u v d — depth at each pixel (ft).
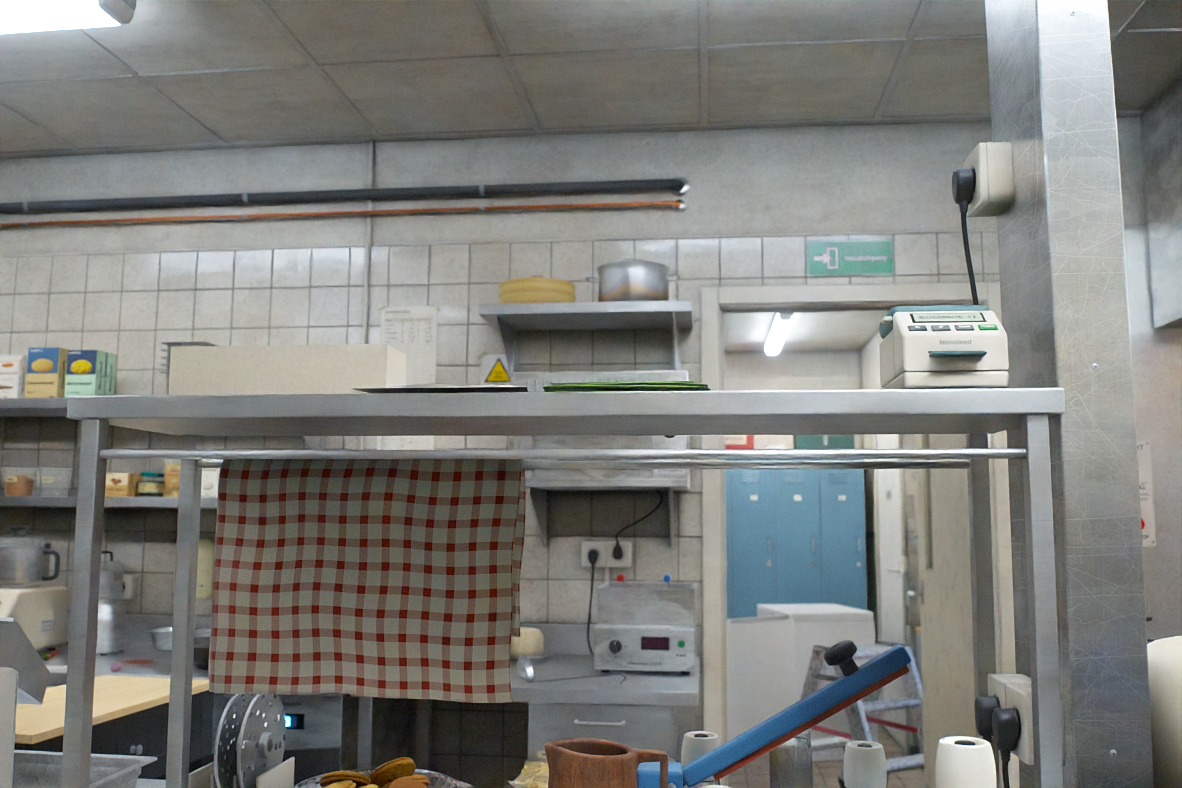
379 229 12.306
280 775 5.420
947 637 12.592
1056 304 4.011
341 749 9.355
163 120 11.783
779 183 11.814
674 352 11.677
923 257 11.502
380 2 9.049
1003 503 11.032
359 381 4.753
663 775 4.233
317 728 9.386
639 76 10.570
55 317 12.638
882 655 4.614
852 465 4.777
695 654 10.234
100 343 12.524
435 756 11.442
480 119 11.760
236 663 4.924
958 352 3.940
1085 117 4.088
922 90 10.843
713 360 11.585
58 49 9.946
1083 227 4.036
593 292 11.888
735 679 17.895
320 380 4.775
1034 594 3.789
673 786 4.558
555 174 12.137
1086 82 4.104
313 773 8.962
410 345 12.057
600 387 4.124
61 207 12.662
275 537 5.015
